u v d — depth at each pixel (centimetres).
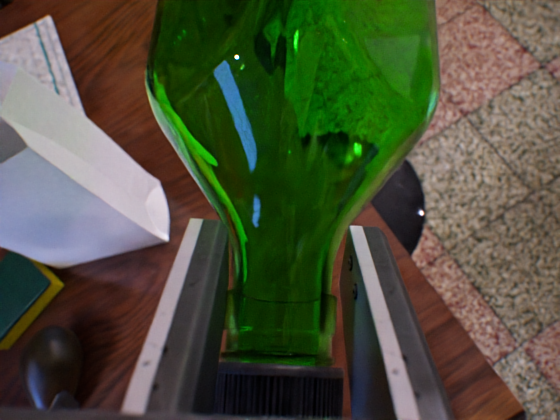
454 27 148.7
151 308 54.3
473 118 138.5
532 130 135.3
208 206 57.4
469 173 133.6
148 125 61.9
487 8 149.5
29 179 34.0
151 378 6.7
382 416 7.2
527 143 134.3
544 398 114.1
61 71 65.7
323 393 9.9
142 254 56.5
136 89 63.8
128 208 47.4
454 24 149.0
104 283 55.9
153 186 57.7
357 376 9.3
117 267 56.3
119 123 62.5
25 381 47.0
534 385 115.2
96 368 52.9
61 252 48.8
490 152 134.8
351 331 10.2
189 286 8.6
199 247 9.8
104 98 64.0
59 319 55.2
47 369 46.8
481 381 48.1
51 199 37.5
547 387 114.7
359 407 8.9
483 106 139.3
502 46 144.7
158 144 60.8
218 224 10.8
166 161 59.9
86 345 53.9
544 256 124.3
